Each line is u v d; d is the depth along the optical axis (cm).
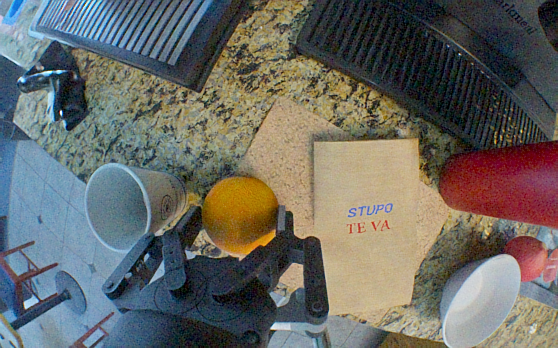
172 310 8.6
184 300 9.2
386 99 22.6
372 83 20.7
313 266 11.1
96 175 14.7
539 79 17.6
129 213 19.5
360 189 20.8
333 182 20.9
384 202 21.5
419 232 22.6
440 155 22.6
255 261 11.1
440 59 20.2
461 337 19.2
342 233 22.7
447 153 22.5
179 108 23.3
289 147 22.7
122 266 11.0
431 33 20.1
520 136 20.1
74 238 121.4
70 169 24.2
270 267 11.8
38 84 18.3
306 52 20.9
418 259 22.7
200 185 23.6
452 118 20.6
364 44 20.4
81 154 24.0
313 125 22.5
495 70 19.8
